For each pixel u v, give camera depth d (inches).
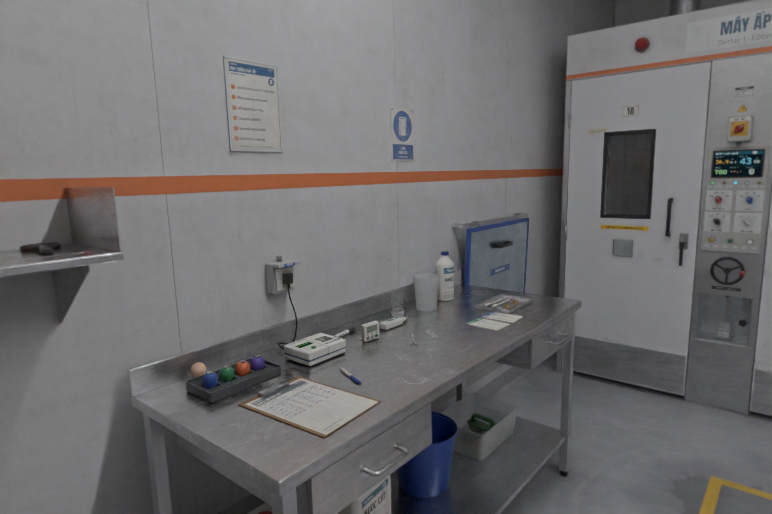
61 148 52.12
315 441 46.23
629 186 176.77
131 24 56.31
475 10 111.19
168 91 60.19
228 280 68.85
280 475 41.10
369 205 89.81
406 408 52.92
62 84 51.68
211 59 64.07
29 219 50.51
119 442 59.39
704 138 118.88
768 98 110.30
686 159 121.84
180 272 63.39
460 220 114.14
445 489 80.72
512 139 130.41
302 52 75.19
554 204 156.19
